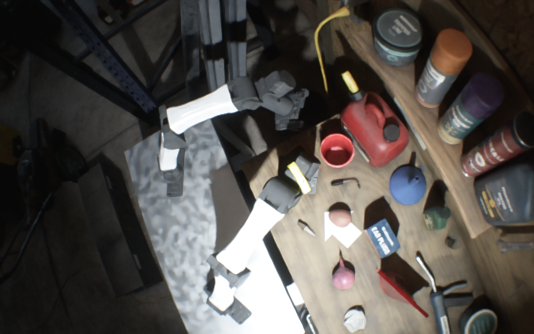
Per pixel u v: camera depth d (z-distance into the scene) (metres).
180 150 1.256
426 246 0.927
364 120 0.898
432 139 0.572
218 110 0.814
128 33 2.620
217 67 1.311
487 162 0.435
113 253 1.875
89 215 1.982
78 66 1.447
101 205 1.971
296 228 1.045
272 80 0.787
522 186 0.357
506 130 0.349
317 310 0.969
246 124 2.120
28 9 2.502
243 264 0.735
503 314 0.703
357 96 0.894
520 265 0.549
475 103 0.389
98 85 1.643
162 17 2.551
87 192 2.025
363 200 1.011
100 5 2.284
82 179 2.061
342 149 1.054
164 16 2.548
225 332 1.068
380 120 0.849
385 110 0.888
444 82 0.474
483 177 0.490
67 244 2.302
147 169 1.284
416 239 0.941
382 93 1.067
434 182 0.962
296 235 1.040
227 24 1.364
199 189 1.208
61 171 2.062
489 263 0.733
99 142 2.413
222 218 1.162
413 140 0.998
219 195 1.183
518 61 0.369
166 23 2.518
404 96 0.603
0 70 2.987
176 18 2.503
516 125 0.324
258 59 2.207
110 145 2.374
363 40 0.650
